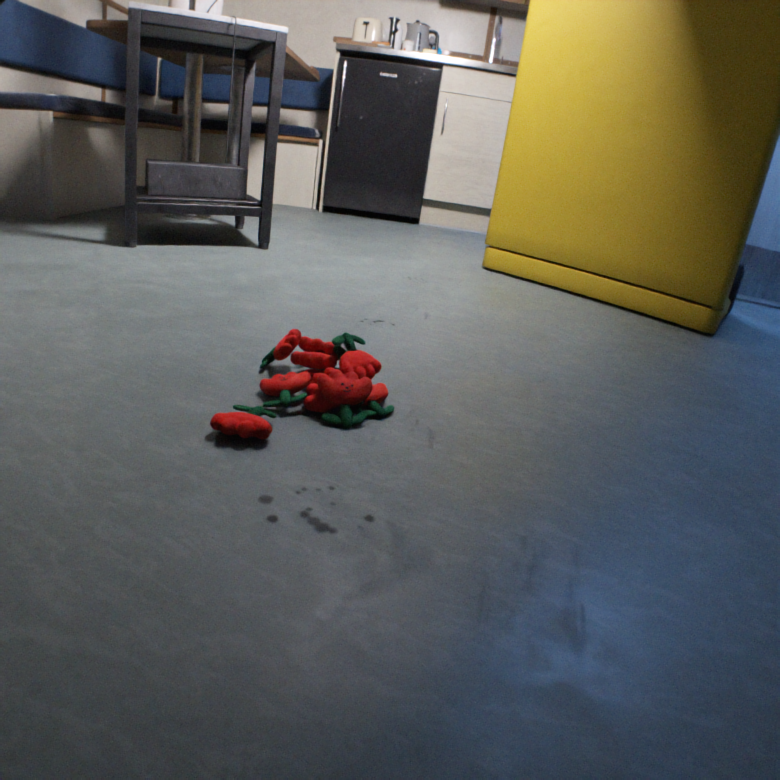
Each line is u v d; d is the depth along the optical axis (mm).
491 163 2757
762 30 1157
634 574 464
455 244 2371
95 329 852
